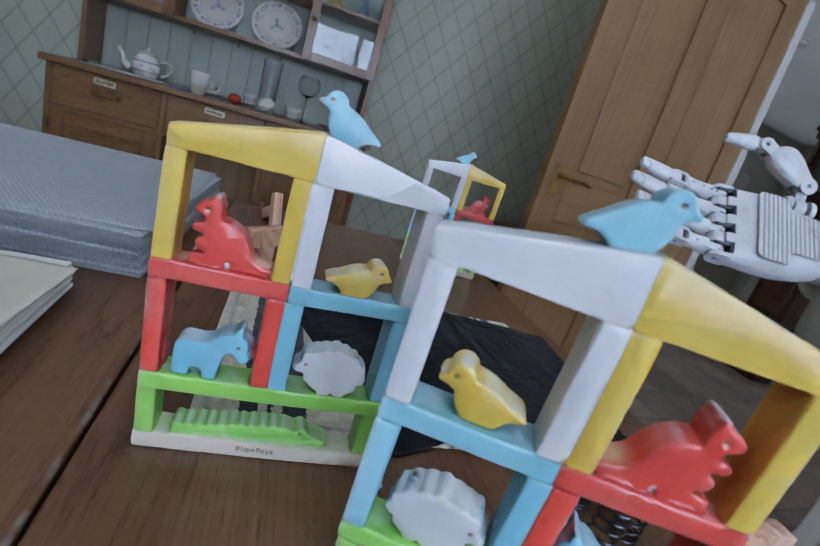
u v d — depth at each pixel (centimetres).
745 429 15.3
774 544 22.7
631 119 161.5
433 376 40.1
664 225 13.1
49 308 33.8
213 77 218.9
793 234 35.7
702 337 13.2
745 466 14.6
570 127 155.0
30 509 19.2
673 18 150.9
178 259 21.8
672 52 155.9
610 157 165.0
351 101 239.6
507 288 173.3
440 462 31.4
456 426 15.9
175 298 41.7
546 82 264.9
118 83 175.2
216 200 21.1
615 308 13.6
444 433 16.1
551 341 63.1
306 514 23.8
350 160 21.6
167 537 20.0
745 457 14.8
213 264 22.1
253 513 22.8
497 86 258.8
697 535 14.8
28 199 41.0
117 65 206.4
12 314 27.2
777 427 13.8
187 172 20.8
